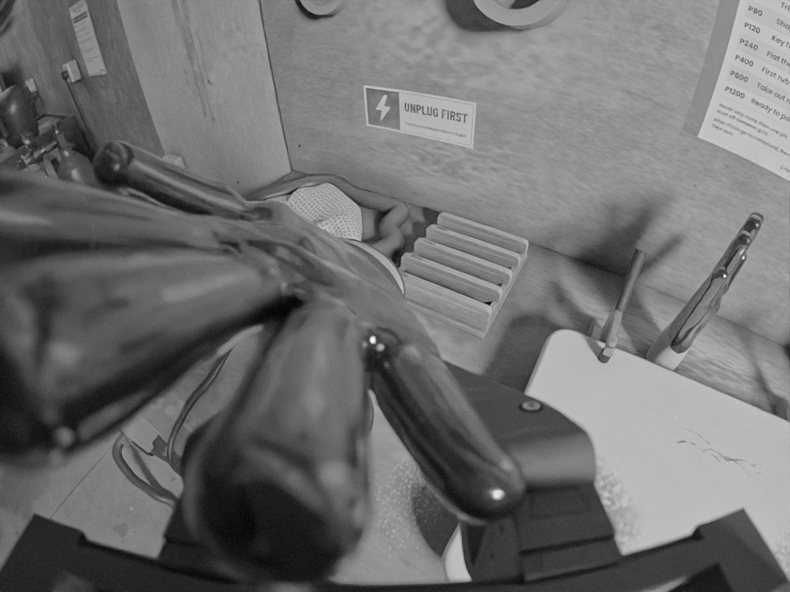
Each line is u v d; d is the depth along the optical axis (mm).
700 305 332
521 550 56
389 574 316
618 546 55
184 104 920
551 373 397
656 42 337
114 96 1106
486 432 68
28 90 1538
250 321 72
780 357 439
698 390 364
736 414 336
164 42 790
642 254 396
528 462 67
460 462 61
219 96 827
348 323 85
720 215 417
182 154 1094
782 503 254
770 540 232
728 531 52
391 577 314
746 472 289
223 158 987
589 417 358
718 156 375
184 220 85
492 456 61
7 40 1456
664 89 368
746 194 377
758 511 257
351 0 499
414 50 512
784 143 307
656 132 408
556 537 57
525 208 597
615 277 573
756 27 251
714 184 399
